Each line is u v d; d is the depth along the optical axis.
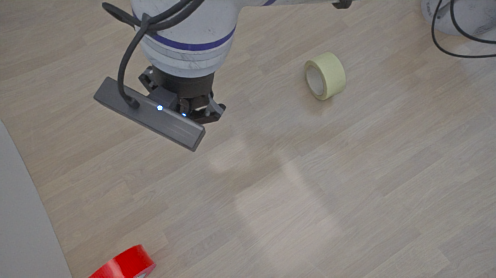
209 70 0.302
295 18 0.823
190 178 0.685
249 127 0.723
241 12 0.832
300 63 0.778
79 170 0.695
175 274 0.622
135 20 0.246
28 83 0.768
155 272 0.624
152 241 0.643
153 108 0.319
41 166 0.700
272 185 0.677
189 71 0.291
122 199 0.673
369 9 0.828
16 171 0.661
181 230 0.649
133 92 0.320
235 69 0.775
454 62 0.771
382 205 0.661
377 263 0.624
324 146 0.705
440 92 0.745
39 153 0.710
